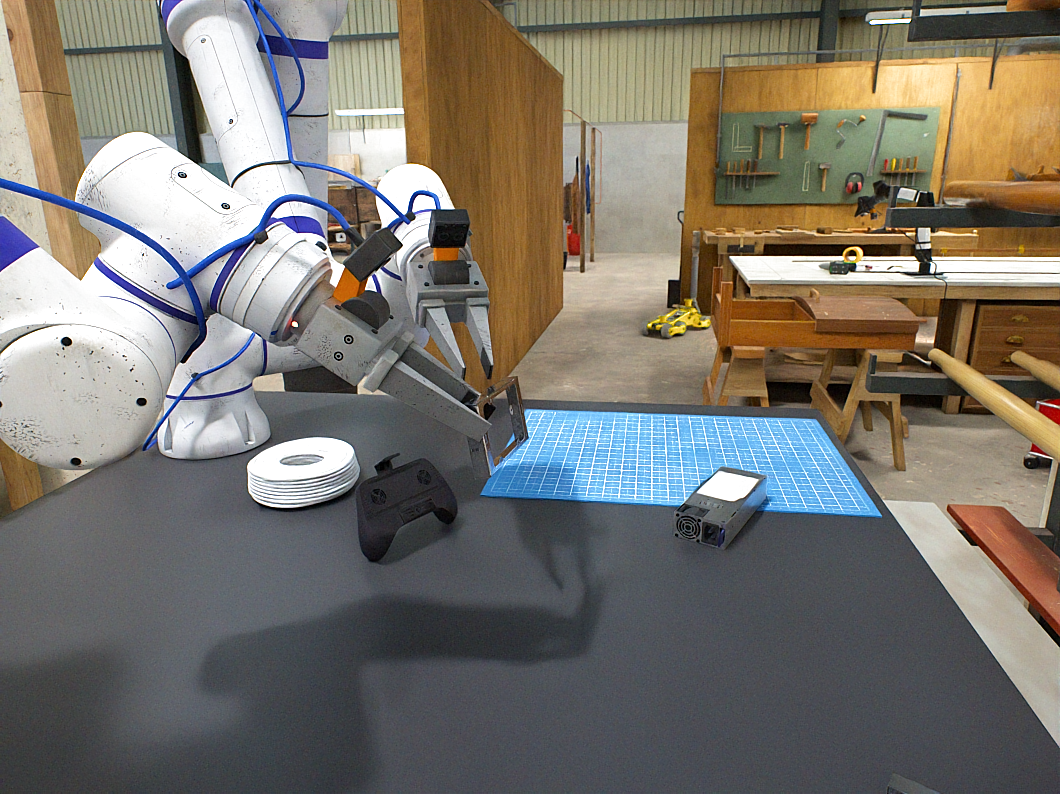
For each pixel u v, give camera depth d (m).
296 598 0.874
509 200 5.125
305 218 0.973
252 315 0.622
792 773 0.607
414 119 3.348
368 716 0.679
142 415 0.485
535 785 0.599
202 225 0.599
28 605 0.867
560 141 7.459
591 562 0.947
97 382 0.469
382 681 0.726
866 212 4.590
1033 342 4.119
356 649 0.777
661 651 0.766
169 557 0.974
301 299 0.622
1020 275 4.267
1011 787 0.590
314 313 0.635
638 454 1.308
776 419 1.487
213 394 1.314
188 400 1.306
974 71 6.661
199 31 1.015
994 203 1.499
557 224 7.465
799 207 7.245
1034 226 1.637
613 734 0.653
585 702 0.693
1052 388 1.627
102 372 0.468
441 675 0.734
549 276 7.064
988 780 0.597
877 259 5.187
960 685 0.709
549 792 0.592
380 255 0.623
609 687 0.713
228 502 1.141
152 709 0.692
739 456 1.292
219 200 0.611
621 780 0.603
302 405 1.635
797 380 4.436
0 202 2.270
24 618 0.841
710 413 1.539
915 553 0.958
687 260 7.576
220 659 0.763
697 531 0.987
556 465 1.263
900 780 0.509
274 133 0.998
